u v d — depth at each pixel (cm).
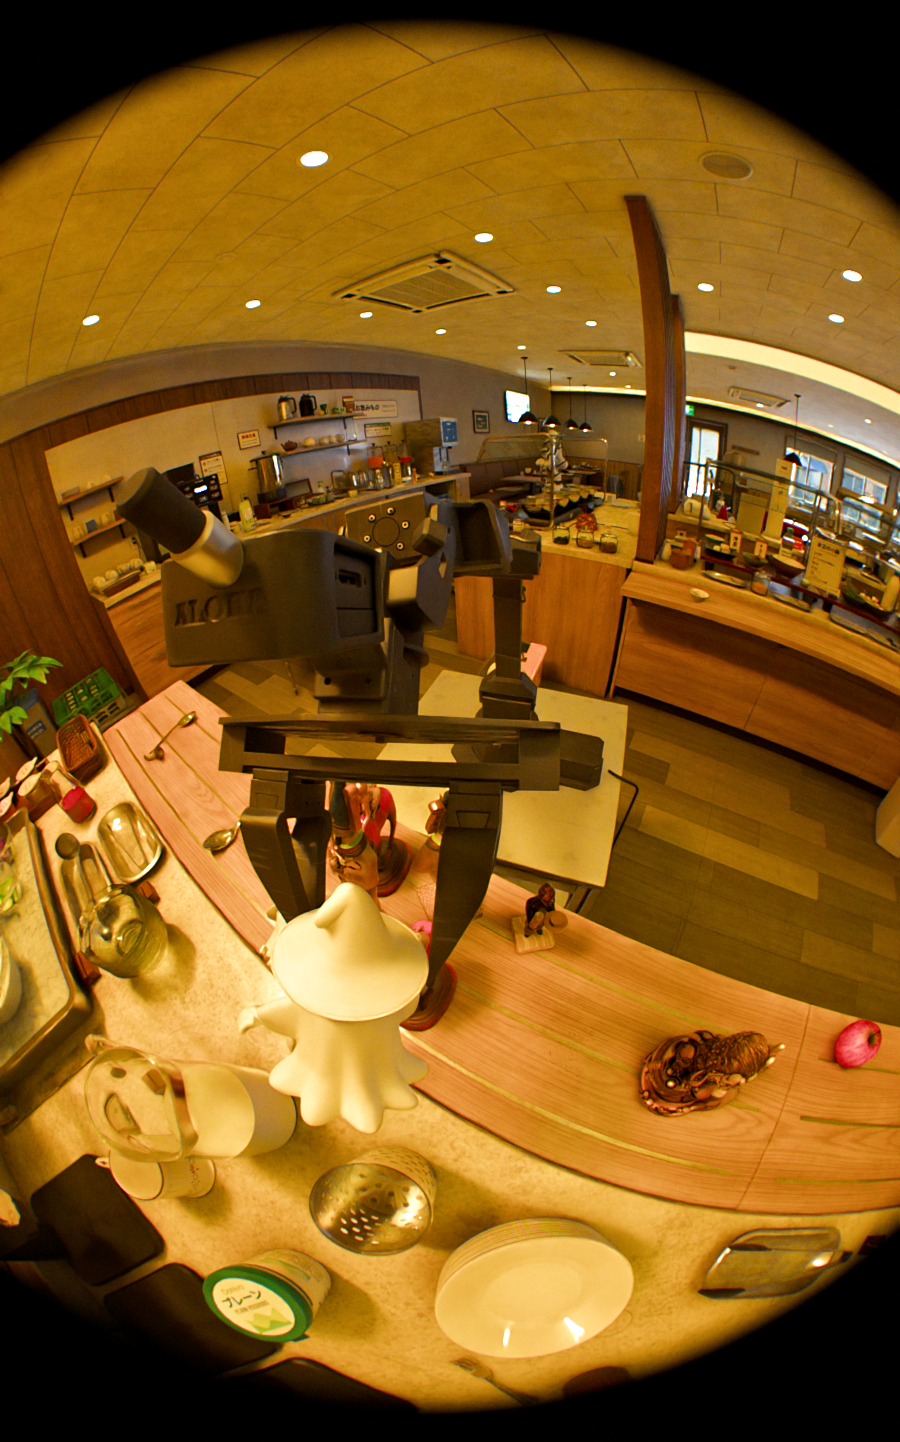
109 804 63.1
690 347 221.1
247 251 85.8
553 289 163.2
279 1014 13.1
